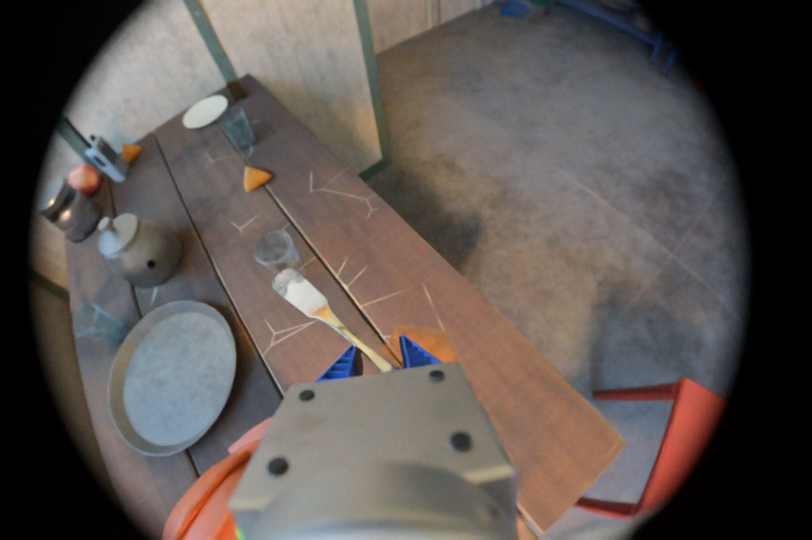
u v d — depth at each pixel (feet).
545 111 5.703
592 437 1.261
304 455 0.287
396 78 6.707
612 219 4.466
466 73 6.524
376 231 1.895
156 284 1.878
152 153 2.597
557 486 1.195
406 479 0.207
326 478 0.214
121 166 2.441
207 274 1.901
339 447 0.293
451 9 7.603
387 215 1.941
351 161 4.884
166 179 2.390
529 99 5.911
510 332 1.524
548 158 5.146
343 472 0.216
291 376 1.548
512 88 6.125
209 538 0.835
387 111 6.186
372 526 0.177
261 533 0.193
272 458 0.278
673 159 4.866
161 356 1.664
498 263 4.361
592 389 3.465
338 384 0.420
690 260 4.007
